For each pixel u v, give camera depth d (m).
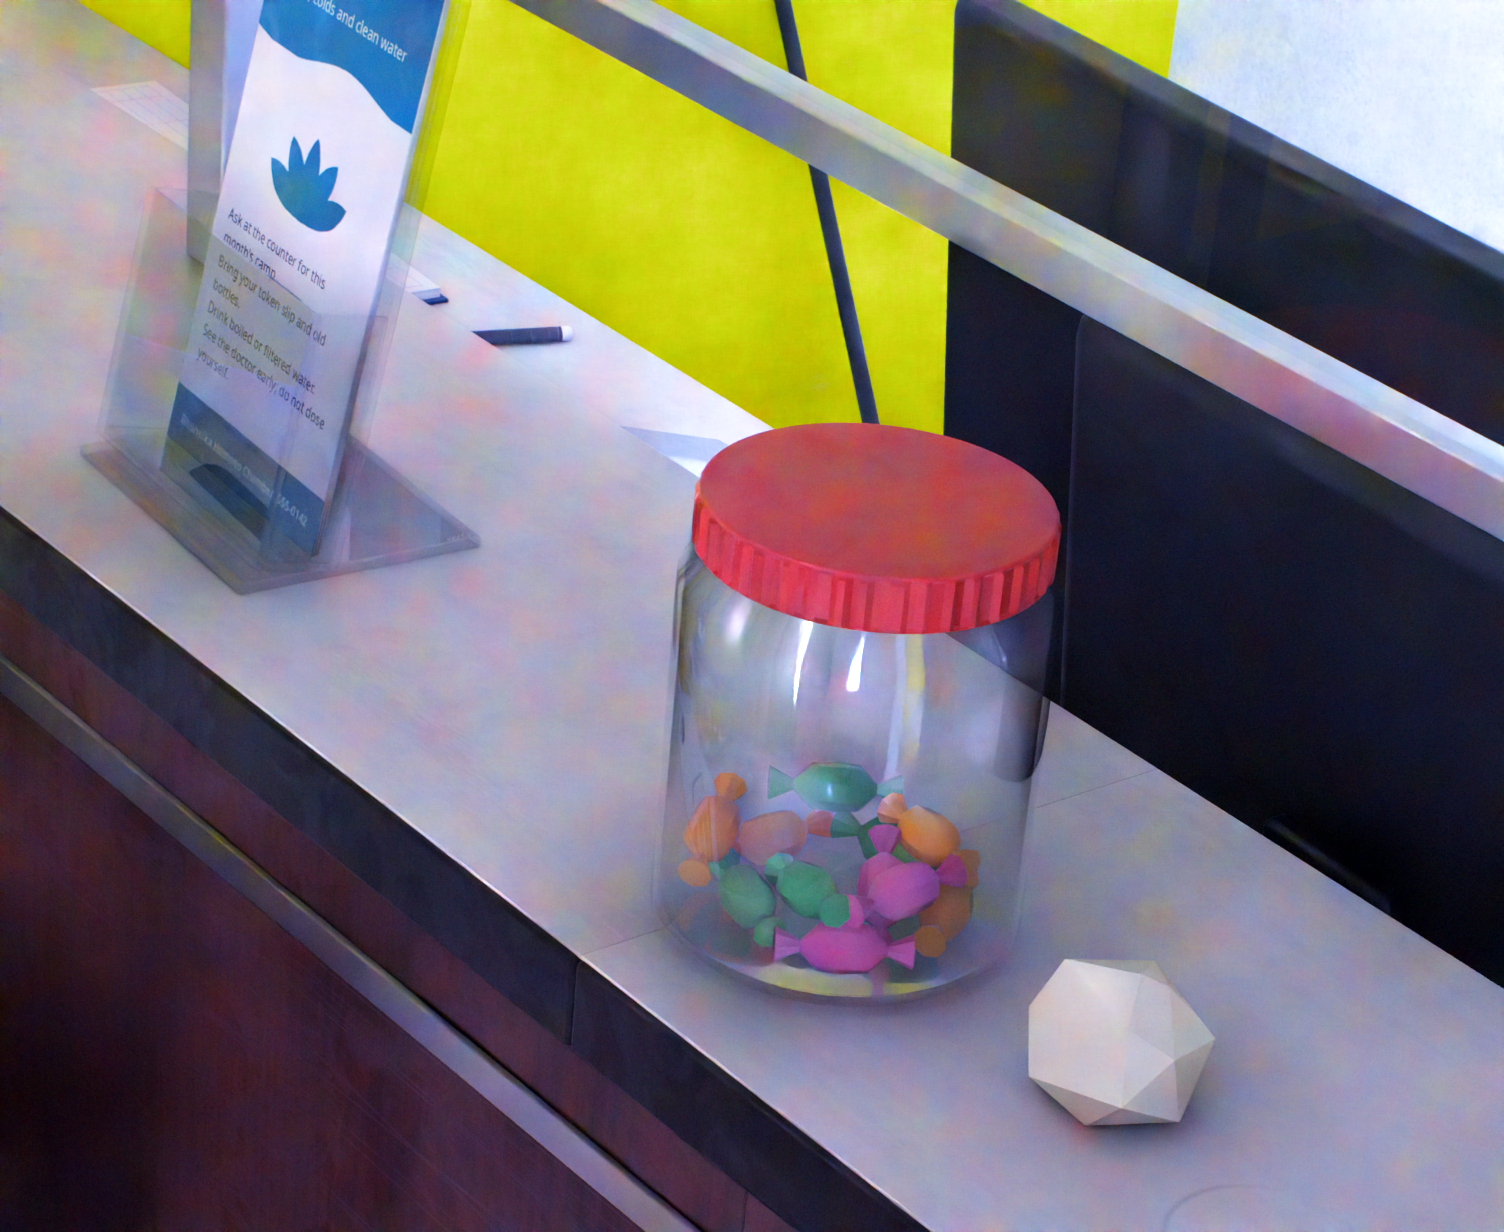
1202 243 1.314
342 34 1.284
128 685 1.286
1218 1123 1.091
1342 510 1.257
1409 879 1.287
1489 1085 1.123
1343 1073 1.120
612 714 1.249
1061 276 1.160
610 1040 1.123
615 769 1.220
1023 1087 1.095
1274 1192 1.066
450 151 2.766
